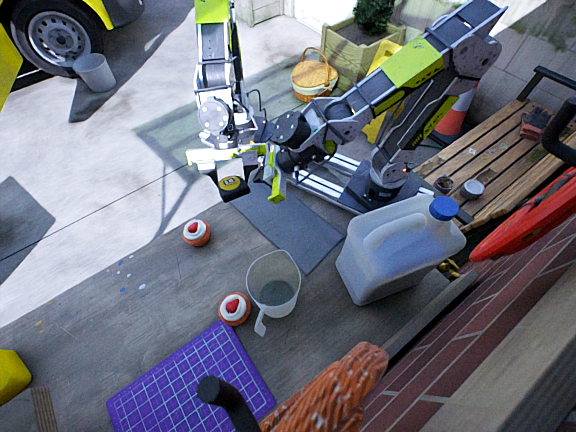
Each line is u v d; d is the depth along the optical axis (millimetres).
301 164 572
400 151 612
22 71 2847
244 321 672
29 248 1776
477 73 474
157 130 2303
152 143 2226
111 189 1999
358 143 2135
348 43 2123
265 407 579
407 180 813
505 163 1430
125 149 2203
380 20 2046
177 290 718
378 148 663
